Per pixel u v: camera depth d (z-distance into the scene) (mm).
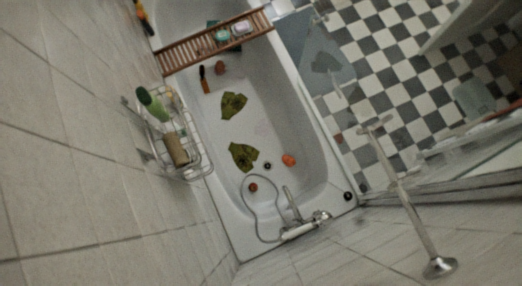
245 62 2158
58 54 520
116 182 547
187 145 1511
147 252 542
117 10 1216
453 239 504
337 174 1551
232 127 2042
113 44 937
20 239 267
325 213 1280
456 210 656
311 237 1281
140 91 754
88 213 411
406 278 452
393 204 1121
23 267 256
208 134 1990
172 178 952
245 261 1445
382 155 451
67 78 522
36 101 395
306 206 1513
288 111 2005
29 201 304
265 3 2436
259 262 1269
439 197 777
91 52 703
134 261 479
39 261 279
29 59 415
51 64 480
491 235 436
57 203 352
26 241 274
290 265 940
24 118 353
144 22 1609
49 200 339
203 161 1568
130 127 765
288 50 2326
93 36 766
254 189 1888
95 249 388
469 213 589
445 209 712
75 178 417
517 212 461
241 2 1928
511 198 536
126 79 921
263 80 2124
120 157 617
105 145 569
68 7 660
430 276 403
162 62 1694
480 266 366
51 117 418
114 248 437
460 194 683
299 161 1986
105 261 400
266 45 1850
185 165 858
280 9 2423
